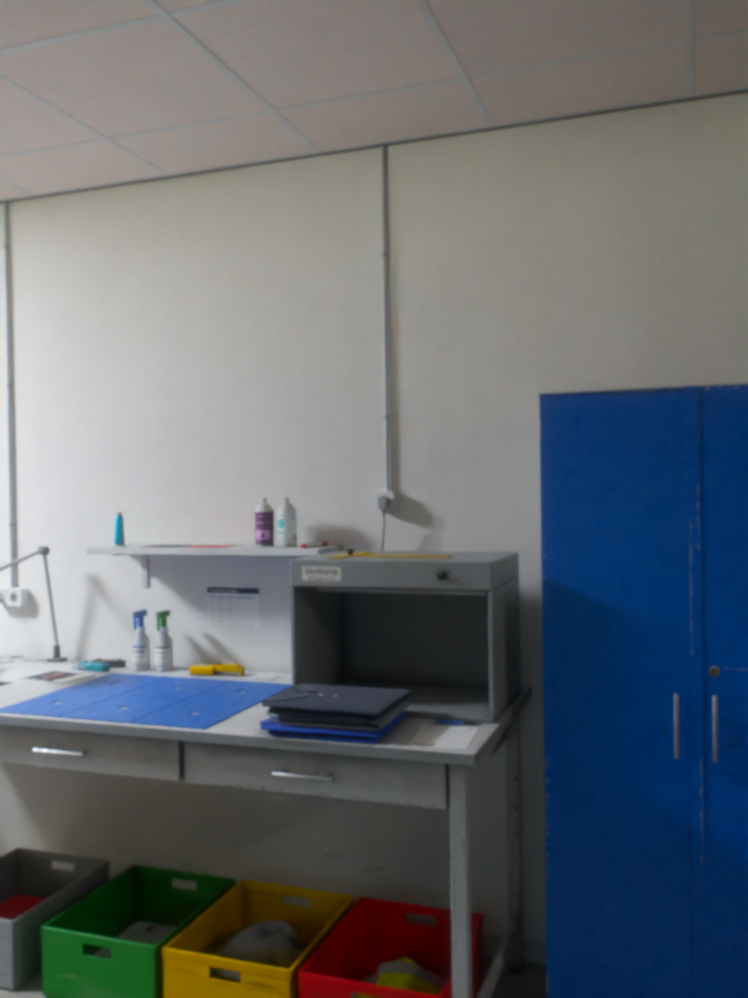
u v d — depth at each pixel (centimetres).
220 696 285.7
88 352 352.9
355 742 231.7
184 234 338.0
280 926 288.5
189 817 340.9
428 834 309.7
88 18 224.7
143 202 343.7
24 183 341.9
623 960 247.9
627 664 246.4
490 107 280.3
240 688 297.0
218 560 335.2
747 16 228.4
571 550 250.9
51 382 358.9
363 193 314.2
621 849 247.6
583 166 289.3
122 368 347.9
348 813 319.4
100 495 352.0
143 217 343.8
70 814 358.9
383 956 295.6
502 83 264.0
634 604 245.6
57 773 360.7
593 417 248.5
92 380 352.5
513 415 298.0
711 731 239.5
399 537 311.7
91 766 260.7
